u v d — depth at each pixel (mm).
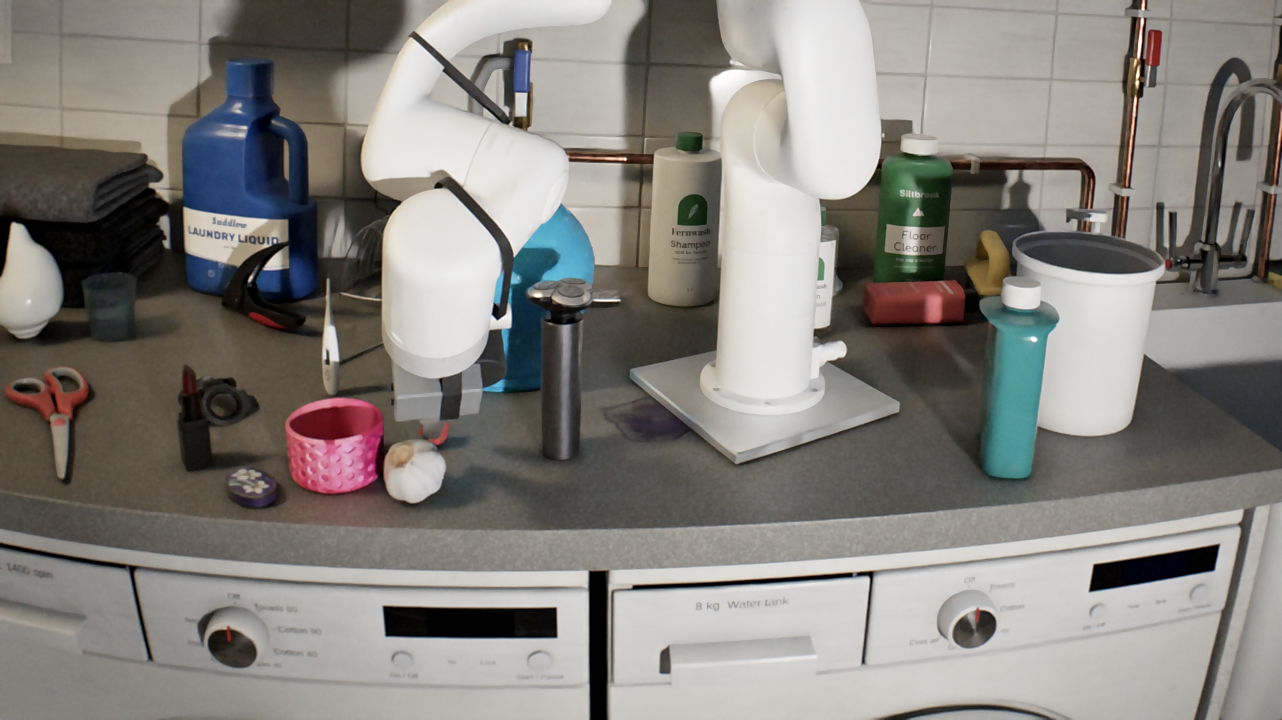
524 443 785
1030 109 1403
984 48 1381
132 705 621
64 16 1119
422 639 666
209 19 1162
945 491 753
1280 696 875
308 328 973
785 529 696
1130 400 872
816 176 793
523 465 748
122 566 699
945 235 1242
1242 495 783
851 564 735
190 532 604
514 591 682
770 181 876
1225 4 1461
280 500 648
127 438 691
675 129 1297
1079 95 1418
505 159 613
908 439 843
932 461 803
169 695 628
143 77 1147
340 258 1216
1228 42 1467
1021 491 756
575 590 692
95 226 946
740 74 1310
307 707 653
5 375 745
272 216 1022
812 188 800
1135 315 853
